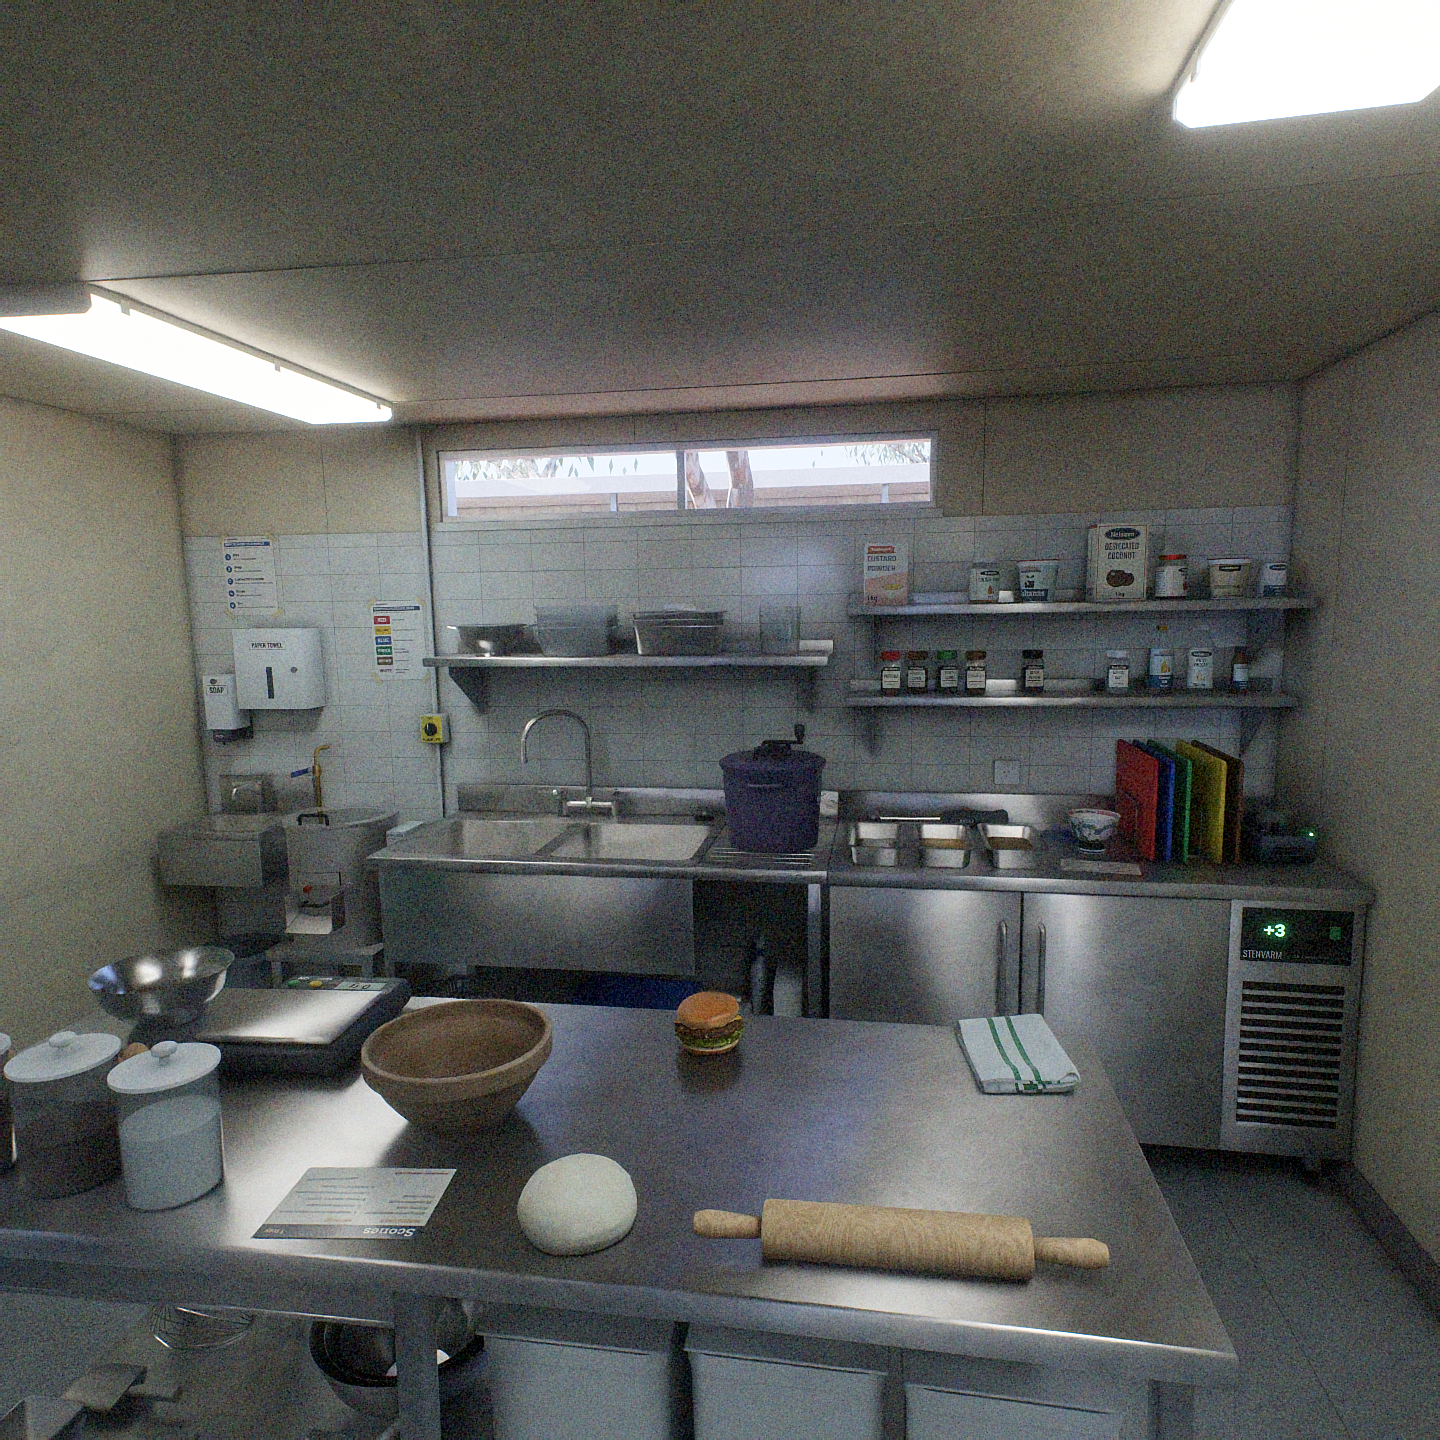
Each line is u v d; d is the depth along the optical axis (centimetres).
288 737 382.1
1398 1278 244.7
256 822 378.8
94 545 336.9
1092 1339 105.2
